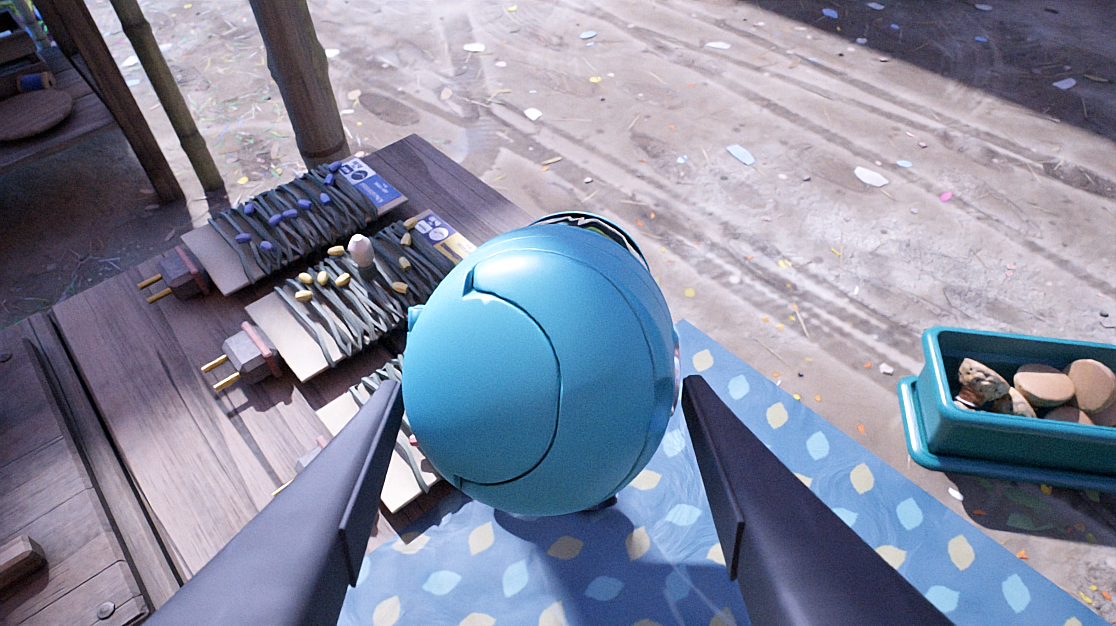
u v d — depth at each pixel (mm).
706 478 150
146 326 473
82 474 375
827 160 1935
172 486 387
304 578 113
